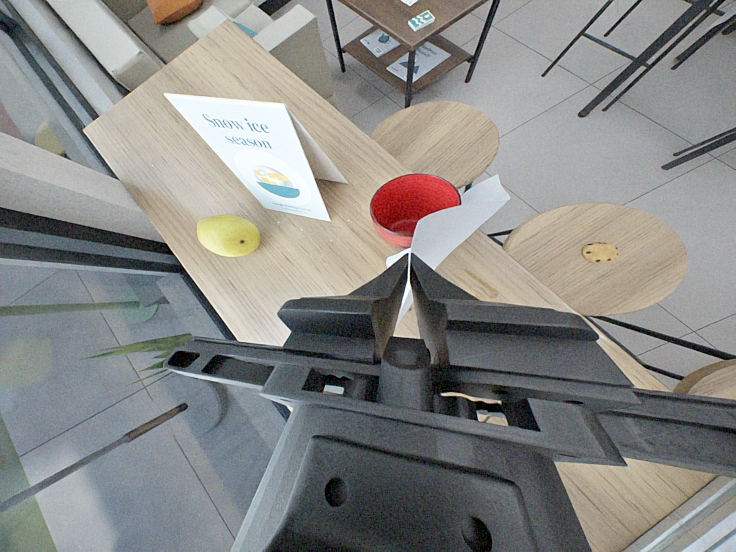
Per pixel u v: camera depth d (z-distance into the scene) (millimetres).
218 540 1245
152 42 1132
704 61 1041
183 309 489
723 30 1028
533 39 1201
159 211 318
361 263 254
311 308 55
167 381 1334
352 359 60
